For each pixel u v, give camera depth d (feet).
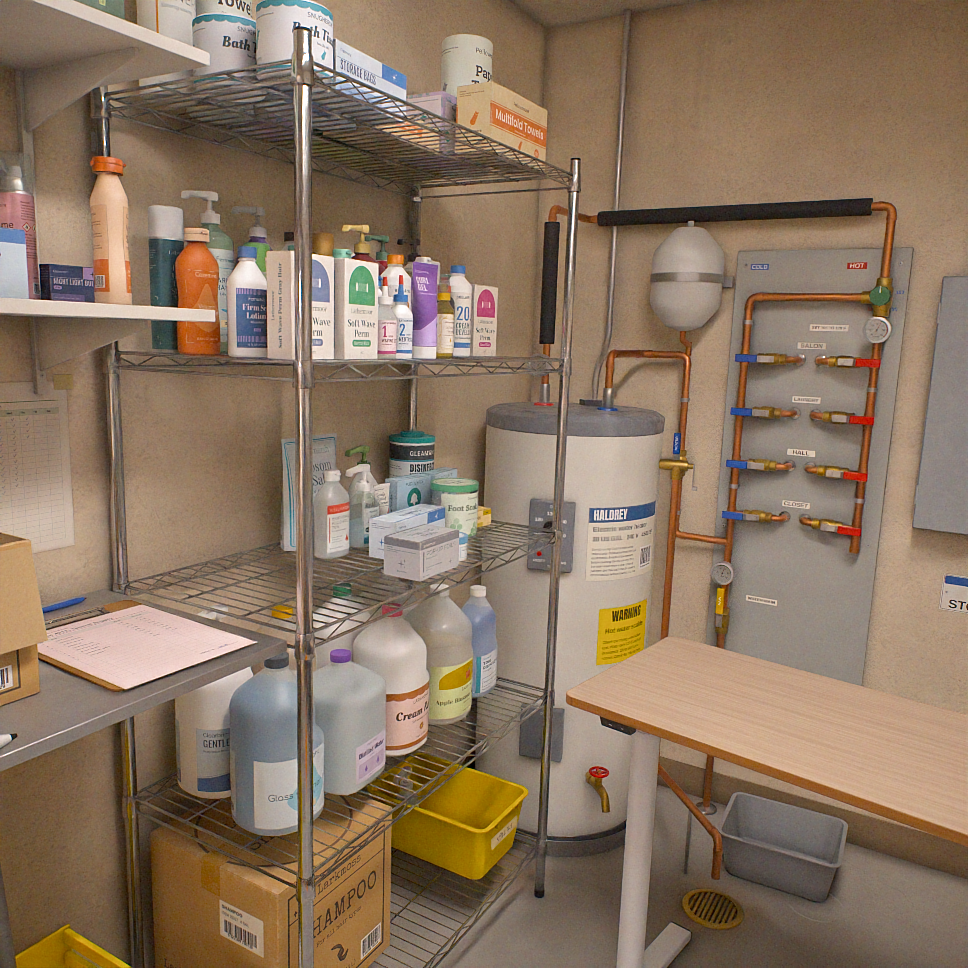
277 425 5.974
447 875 7.443
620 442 7.229
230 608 5.792
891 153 7.190
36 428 4.444
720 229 7.998
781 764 4.444
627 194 8.413
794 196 7.627
